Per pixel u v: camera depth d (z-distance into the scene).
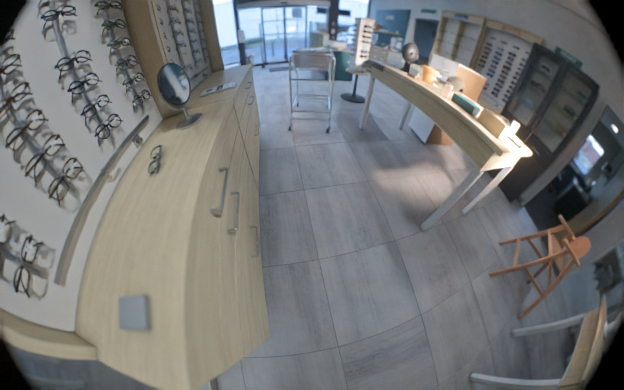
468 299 0.787
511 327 0.508
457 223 1.212
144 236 0.267
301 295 0.932
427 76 0.936
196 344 0.188
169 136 0.513
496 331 0.548
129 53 0.305
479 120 0.609
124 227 0.273
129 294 0.184
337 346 0.727
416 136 2.060
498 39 0.888
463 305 0.769
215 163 0.484
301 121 2.132
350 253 1.104
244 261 0.628
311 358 0.683
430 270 0.982
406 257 1.063
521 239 0.769
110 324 0.132
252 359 0.658
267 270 1.025
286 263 1.060
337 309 0.875
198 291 0.265
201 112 0.618
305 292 0.944
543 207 1.256
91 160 0.246
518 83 0.821
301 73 3.837
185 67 0.738
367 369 0.617
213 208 0.434
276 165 1.613
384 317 0.820
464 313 0.729
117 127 0.344
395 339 0.720
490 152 0.541
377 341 0.727
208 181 0.422
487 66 1.313
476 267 0.932
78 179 0.200
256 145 1.410
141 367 0.105
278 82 3.305
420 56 4.856
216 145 0.488
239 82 0.868
